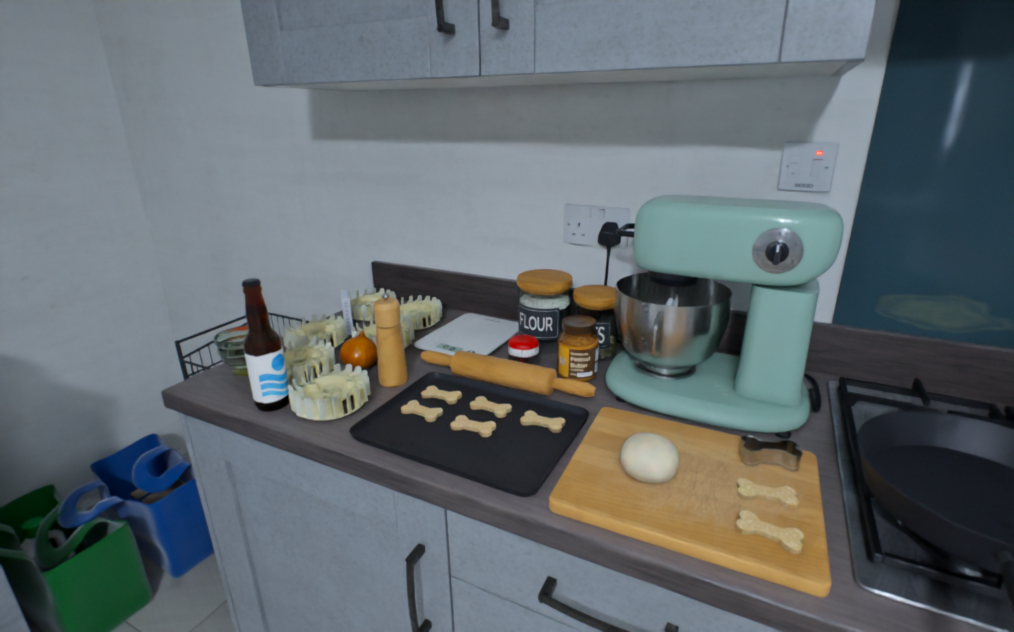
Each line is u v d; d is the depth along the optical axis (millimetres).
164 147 1727
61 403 1743
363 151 1374
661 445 704
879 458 689
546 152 1154
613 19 719
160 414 2046
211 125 1597
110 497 1626
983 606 536
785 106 933
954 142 841
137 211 1868
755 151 975
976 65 802
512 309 1299
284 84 1011
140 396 1968
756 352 848
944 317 919
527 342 1028
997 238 855
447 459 776
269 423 876
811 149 927
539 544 701
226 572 1145
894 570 578
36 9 1545
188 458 2159
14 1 1499
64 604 1382
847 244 956
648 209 856
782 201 841
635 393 903
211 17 1462
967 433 699
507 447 803
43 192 1621
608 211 1124
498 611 782
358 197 1430
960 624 524
